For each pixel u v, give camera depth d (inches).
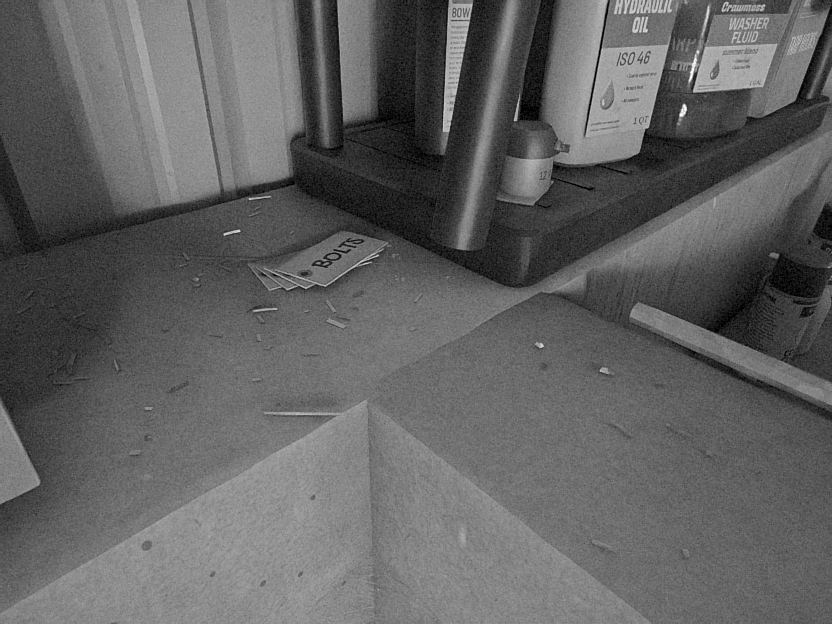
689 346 15.70
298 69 25.48
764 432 12.56
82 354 14.43
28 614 9.18
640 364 14.62
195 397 13.12
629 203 20.05
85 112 20.41
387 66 29.20
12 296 16.79
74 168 20.80
